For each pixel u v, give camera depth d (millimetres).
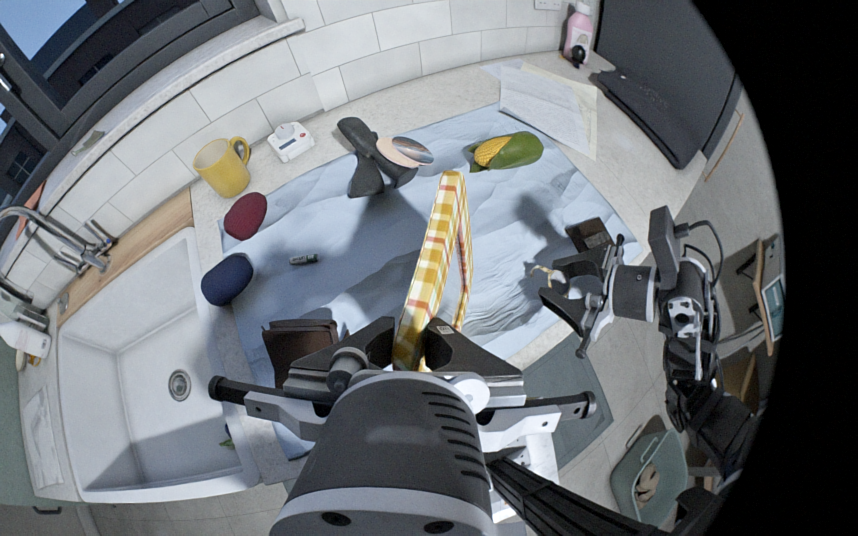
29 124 361
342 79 534
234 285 426
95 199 504
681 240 730
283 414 112
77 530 940
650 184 323
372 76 547
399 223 436
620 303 190
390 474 50
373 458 56
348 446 63
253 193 484
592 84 458
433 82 562
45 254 518
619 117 398
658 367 756
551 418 84
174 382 701
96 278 606
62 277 607
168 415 670
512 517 781
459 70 566
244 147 539
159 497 359
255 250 484
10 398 528
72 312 601
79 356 633
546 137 427
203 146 546
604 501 613
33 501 372
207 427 633
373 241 435
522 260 363
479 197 418
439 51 523
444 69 573
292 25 381
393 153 437
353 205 470
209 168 470
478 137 465
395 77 565
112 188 509
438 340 160
